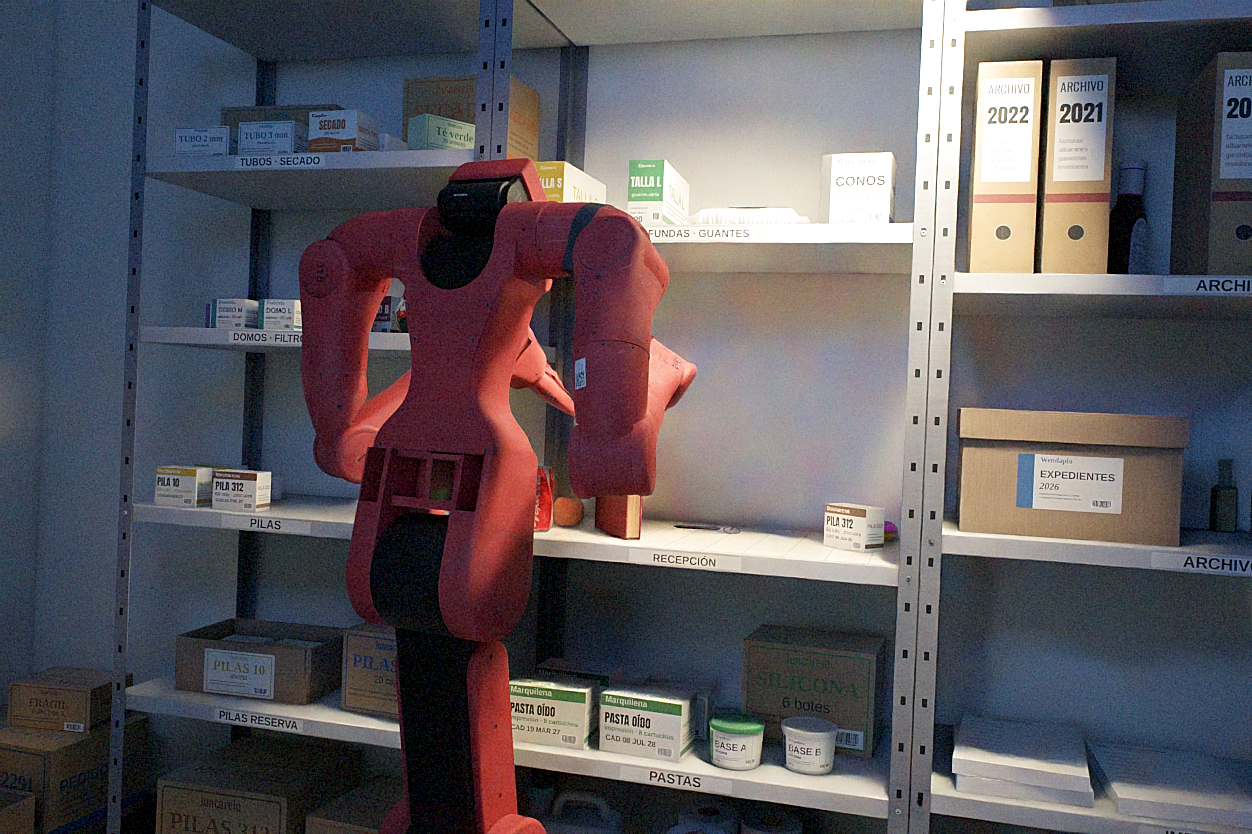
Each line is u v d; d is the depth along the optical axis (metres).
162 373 2.673
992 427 1.768
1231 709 2.016
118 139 2.712
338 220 2.539
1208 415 2.028
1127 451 1.720
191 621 2.648
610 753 1.939
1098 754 1.906
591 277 1.302
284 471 2.577
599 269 1.312
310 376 1.531
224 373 2.624
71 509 2.748
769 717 2.035
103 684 2.384
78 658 2.741
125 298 2.704
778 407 2.251
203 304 2.641
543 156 2.397
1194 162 1.772
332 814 2.141
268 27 2.320
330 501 2.406
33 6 2.694
